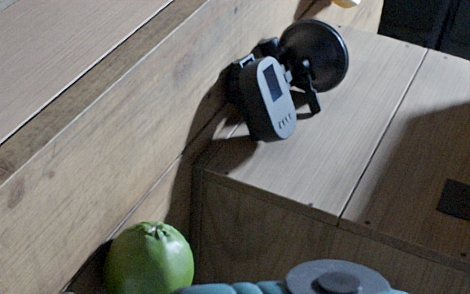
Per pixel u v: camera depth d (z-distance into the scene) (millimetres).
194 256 683
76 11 522
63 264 467
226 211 633
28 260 426
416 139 665
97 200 483
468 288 564
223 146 641
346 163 633
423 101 713
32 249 426
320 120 679
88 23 510
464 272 558
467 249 561
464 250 560
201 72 577
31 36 493
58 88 448
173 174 590
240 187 610
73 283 488
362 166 631
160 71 509
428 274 574
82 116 432
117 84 459
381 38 802
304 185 608
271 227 620
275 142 650
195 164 620
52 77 457
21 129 415
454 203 598
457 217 588
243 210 623
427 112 699
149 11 528
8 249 403
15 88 446
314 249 612
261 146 644
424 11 3922
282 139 619
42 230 430
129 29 507
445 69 761
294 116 642
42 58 473
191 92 571
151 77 499
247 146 643
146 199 556
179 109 560
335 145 651
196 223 657
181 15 526
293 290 100
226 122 667
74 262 480
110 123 466
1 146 403
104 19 516
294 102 698
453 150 656
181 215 636
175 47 519
